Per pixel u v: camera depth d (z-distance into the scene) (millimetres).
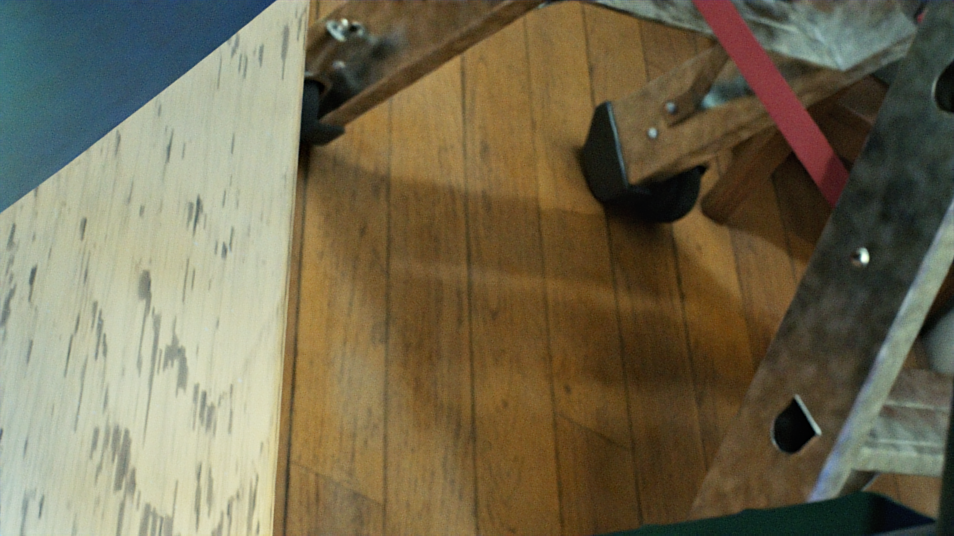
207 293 349
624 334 2134
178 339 337
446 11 1893
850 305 1568
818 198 2615
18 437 302
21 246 330
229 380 338
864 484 1659
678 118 2222
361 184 2045
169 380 329
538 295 2092
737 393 2183
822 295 1586
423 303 1969
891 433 1637
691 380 2148
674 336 2188
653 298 2216
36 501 295
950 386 1751
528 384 1977
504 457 1878
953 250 1540
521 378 1977
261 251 366
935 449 1661
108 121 235
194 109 383
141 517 305
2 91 211
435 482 1798
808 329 1592
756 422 1615
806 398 1586
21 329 317
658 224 2331
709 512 1636
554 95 2397
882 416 1647
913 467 1643
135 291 339
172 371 331
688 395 2125
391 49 1936
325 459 1735
